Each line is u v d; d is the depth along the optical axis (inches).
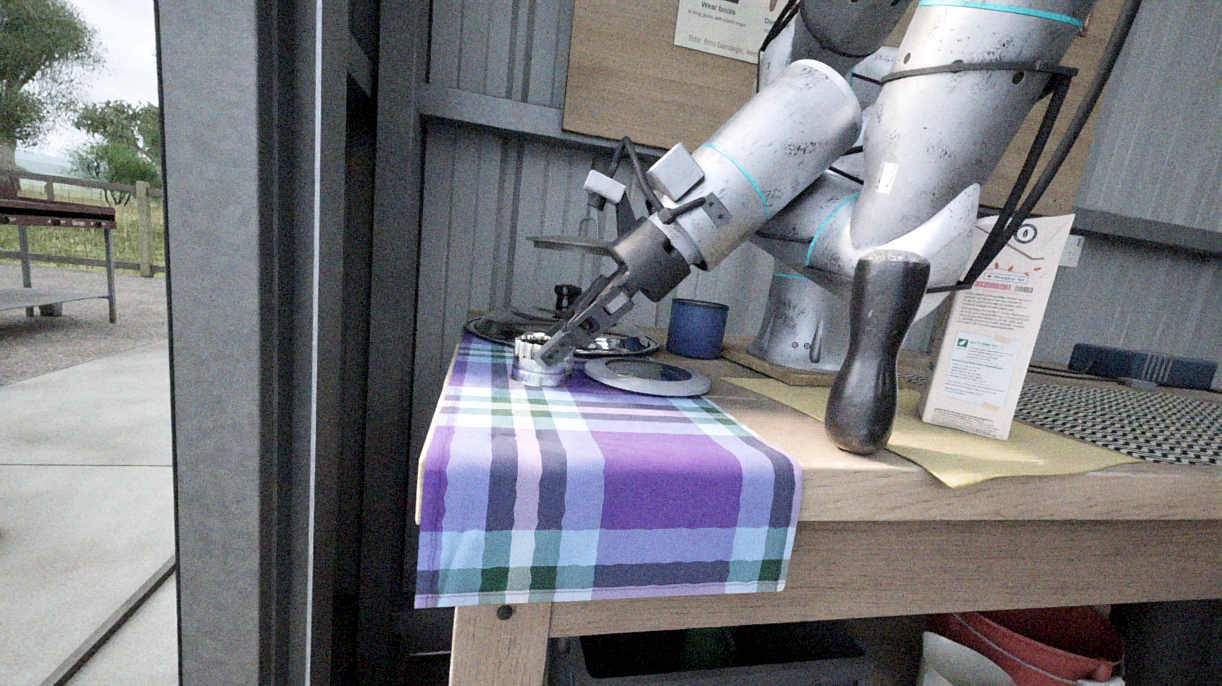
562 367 18.63
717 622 15.94
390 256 34.32
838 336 25.70
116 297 193.85
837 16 19.98
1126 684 38.85
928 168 14.83
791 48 22.86
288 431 21.79
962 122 14.05
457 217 39.54
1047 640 39.40
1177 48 52.41
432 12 36.42
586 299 17.92
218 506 19.55
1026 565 18.59
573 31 35.71
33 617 45.73
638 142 38.32
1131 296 57.18
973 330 18.97
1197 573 20.93
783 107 16.82
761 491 13.38
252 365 18.80
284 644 23.54
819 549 16.27
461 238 39.93
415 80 32.66
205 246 17.70
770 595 16.20
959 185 14.95
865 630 46.24
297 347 21.58
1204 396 38.50
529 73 38.72
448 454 11.66
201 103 16.85
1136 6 11.43
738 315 47.66
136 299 194.69
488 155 39.13
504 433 13.48
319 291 18.78
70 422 84.69
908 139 14.87
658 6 36.64
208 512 19.51
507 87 38.67
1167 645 36.74
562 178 40.72
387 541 38.37
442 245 39.72
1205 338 61.19
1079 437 20.85
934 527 17.19
